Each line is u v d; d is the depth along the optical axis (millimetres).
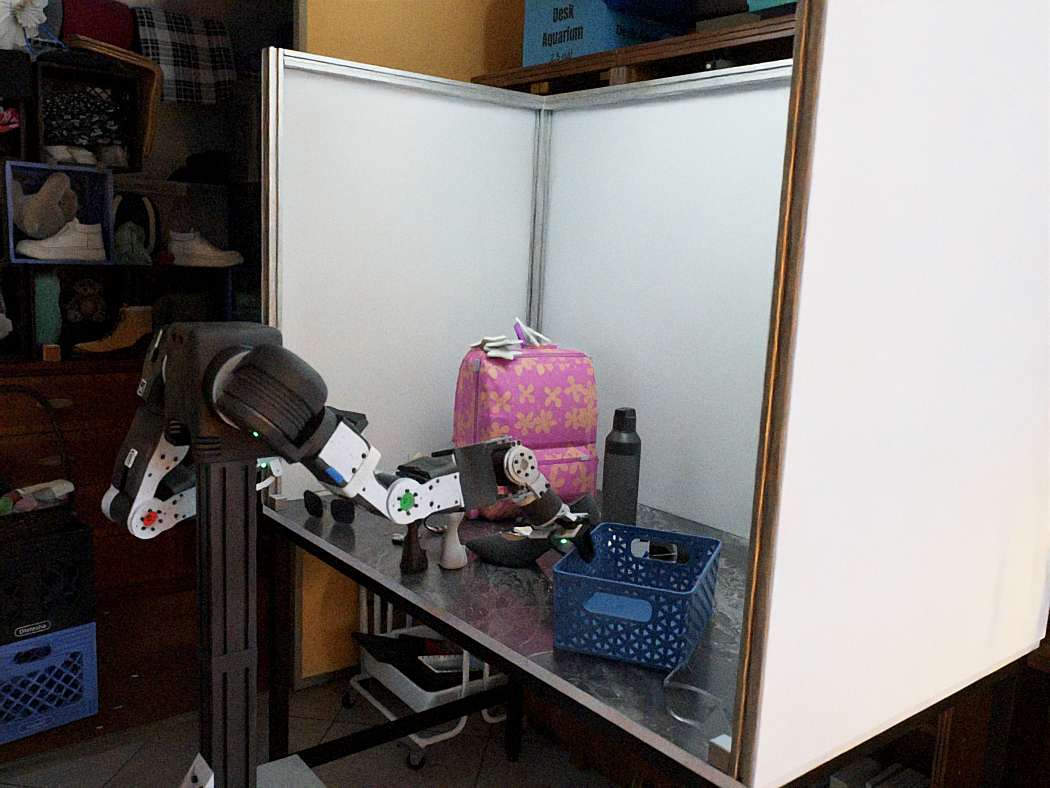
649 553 1741
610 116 2082
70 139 3184
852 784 1943
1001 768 1452
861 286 957
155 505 1299
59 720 2539
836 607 1026
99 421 3272
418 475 1230
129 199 3474
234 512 1204
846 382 968
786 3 1888
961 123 1032
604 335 2143
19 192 3124
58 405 3152
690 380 1950
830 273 919
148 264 3371
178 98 3516
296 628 2750
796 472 936
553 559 1685
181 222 3970
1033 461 1298
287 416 1043
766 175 1769
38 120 3070
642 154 2014
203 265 3487
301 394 1045
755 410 1825
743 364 1840
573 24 2468
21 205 3078
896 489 1068
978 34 1025
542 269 2287
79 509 3276
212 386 1097
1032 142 1146
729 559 1730
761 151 1774
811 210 883
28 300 3206
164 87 3482
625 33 2419
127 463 1288
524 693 2630
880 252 970
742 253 1824
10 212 3043
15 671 2438
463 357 2215
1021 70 1100
